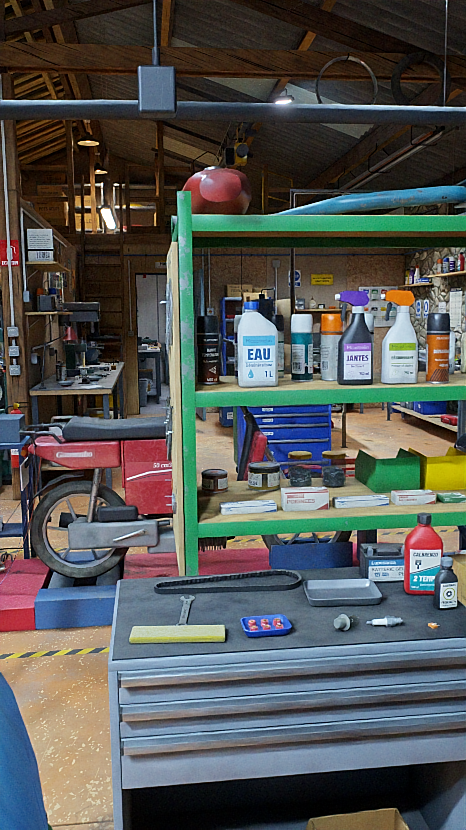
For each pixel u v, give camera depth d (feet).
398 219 6.461
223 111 12.975
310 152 34.270
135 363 35.634
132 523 12.143
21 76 33.416
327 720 4.924
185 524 6.588
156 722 4.783
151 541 12.207
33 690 9.572
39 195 34.740
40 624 11.416
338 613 5.397
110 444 11.966
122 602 5.654
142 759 4.805
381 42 19.147
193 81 29.939
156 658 4.753
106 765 7.957
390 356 6.831
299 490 6.986
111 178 50.370
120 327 33.553
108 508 12.022
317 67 18.862
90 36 28.748
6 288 18.749
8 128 18.255
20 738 1.310
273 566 12.809
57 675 9.964
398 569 5.980
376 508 7.027
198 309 33.665
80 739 8.451
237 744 4.785
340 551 12.919
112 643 4.979
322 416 17.159
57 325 26.109
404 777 6.710
